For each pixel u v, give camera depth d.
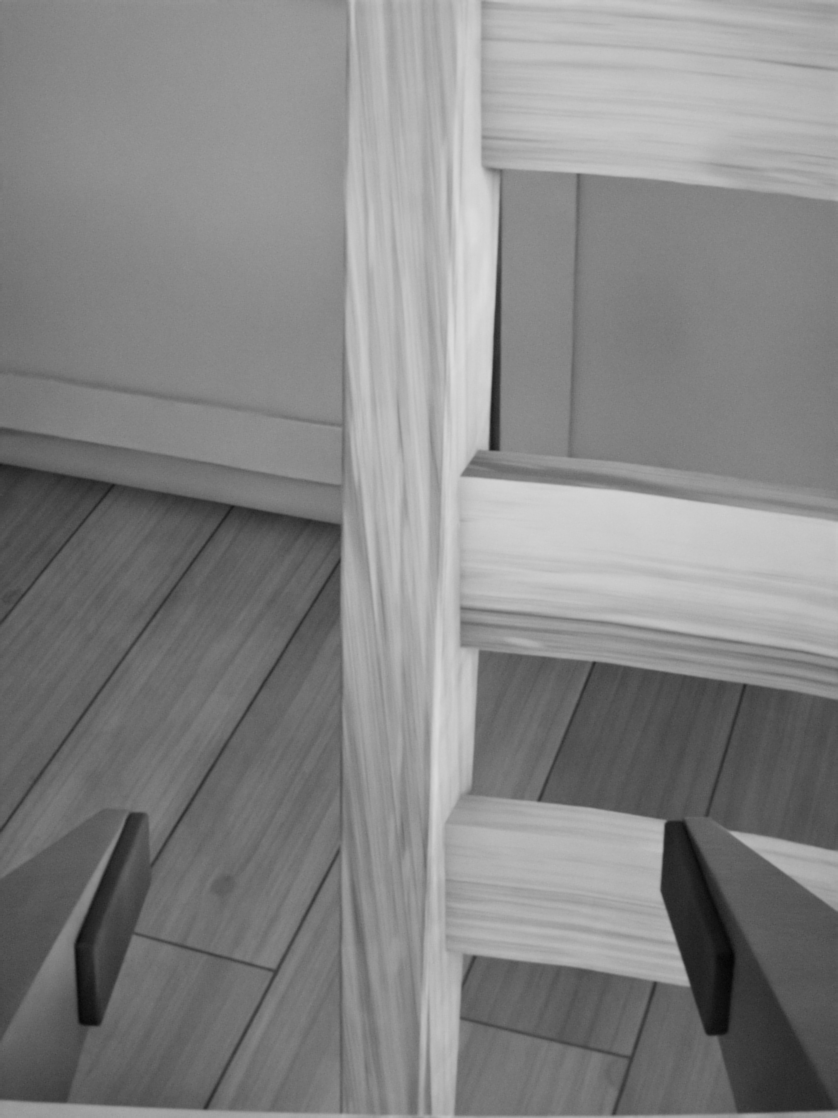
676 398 1.534
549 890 0.555
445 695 0.517
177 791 1.501
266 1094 1.242
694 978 0.157
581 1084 1.244
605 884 0.548
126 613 1.702
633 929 0.557
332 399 1.655
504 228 1.484
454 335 0.457
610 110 0.432
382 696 0.520
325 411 1.666
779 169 0.429
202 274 1.621
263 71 1.479
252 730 1.563
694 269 1.456
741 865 0.163
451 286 0.449
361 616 0.509
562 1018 1.294
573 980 1.324
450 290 0.450
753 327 1.469
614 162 0.440
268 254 1.585
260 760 1.531
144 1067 1.262
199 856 1.438
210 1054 1.272
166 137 1.548
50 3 1.505
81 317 1.696
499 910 0.565
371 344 0.466
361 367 0.470
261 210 1.561
